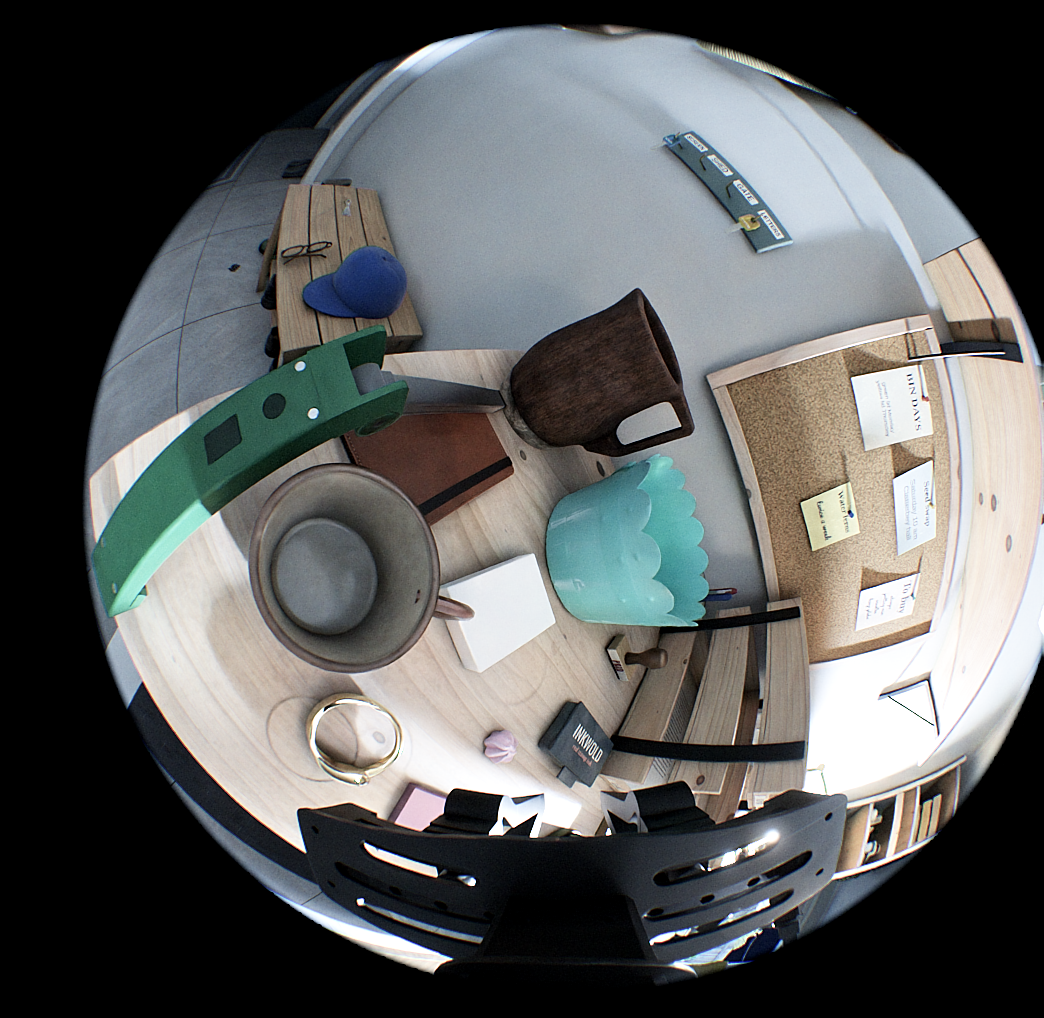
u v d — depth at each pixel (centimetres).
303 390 7.9
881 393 24.9
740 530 45.3
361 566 16.4
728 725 27.0
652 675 41.3
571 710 26.9
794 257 24.1
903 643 31.5
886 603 33.1
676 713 46.0
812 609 41.9
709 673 36.4
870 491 30.8
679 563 39.5
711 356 37.2
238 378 45.5
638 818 6.1
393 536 14.3
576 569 29.3
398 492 11.8
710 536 48.3
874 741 40.3
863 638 37.4
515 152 30.0
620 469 32.0
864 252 16.9
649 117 17.8
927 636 27.6
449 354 27.1
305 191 22.7
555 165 30.0
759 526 41.8
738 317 32.8
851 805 47.2
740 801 28.8
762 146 14.0
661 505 40.4
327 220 32.7
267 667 9.7
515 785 20.1
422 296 55.2
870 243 15.2
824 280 23.4
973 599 16.7
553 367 26.1
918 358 18.2
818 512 36.4
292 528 13.0
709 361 37.6
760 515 41.1
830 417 30.9
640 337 22.3
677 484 37.8
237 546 10.1
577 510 30.9
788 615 37.2
